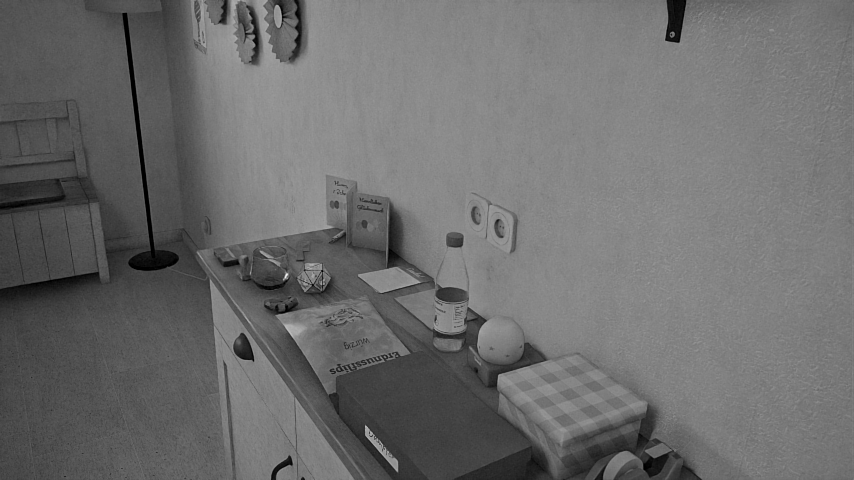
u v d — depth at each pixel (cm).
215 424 261.7
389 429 105.0
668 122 103.7
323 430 119.0
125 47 370.0
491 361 129.7
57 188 357.2
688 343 107.4
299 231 247.3
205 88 323.6
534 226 134.6
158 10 341.8
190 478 235.1
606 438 109.4
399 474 104.1
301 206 241.5
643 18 104.5
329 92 205.8
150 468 238.8
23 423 258.4
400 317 153.2
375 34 176.1
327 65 203.9
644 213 110.6
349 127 198.1
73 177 375.2
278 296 155.6
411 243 178.0
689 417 109.6
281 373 134.6
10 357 298.3
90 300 347.4
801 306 90.6
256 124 268.6
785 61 87.0
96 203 348.6
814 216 87.1
